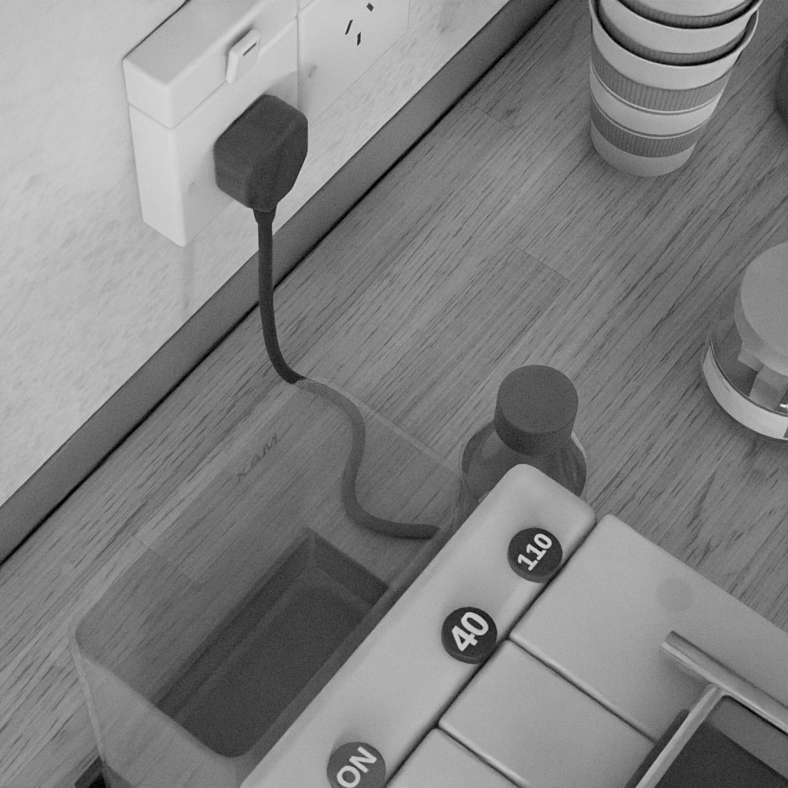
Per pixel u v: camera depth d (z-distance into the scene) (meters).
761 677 0.665
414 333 1.019
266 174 0.823
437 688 0.659
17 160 0.746
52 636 0.922
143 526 0.954
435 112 1.090
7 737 0.895
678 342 1.022
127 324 0.912
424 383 1.003
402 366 1.008
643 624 0.674
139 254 0.880
